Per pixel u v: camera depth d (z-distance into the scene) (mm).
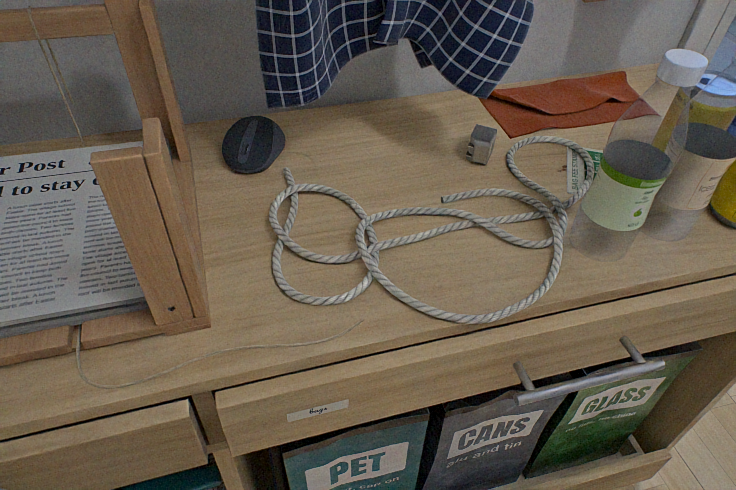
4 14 535
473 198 661
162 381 480
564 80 848
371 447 773
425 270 578
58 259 517
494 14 562
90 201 573
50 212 559
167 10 658
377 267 560
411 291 558
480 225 624
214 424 542
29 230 541
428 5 592
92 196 578
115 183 383
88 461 485
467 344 540
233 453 550
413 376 543
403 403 577
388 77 803
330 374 512
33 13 540
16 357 476
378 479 851
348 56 621
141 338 509
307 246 597
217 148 712
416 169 696
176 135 633
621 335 606
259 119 687
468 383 587
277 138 688
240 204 640
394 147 726
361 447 767
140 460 509
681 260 601
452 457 875
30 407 461
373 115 777
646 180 514
